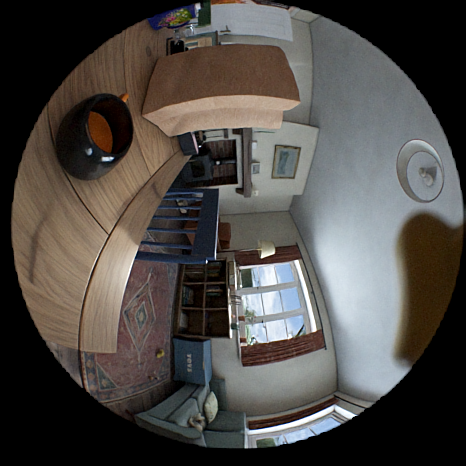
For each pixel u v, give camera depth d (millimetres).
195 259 364
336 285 1496
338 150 1258
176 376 759
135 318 718
